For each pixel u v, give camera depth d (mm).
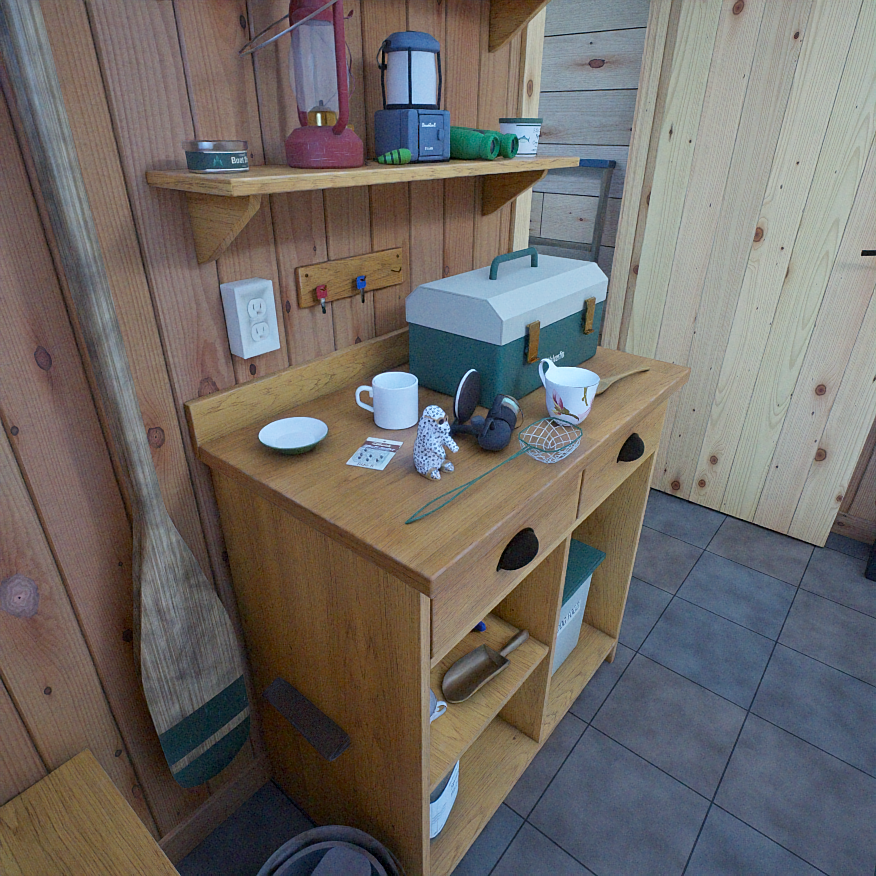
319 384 1100
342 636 885
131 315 817
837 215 1749
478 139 1036
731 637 1760
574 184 2393
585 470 1017
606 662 1675
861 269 1760
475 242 1373
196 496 993
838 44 1612
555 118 2346
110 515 882
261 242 939
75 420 802
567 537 1072
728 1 1727
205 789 1226
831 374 1908
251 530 958
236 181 666
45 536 824
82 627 904
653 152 2038
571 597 1408
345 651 897
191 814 1212
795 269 1865
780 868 1211
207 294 895
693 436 2274
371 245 1128
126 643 971
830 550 2127
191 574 915
